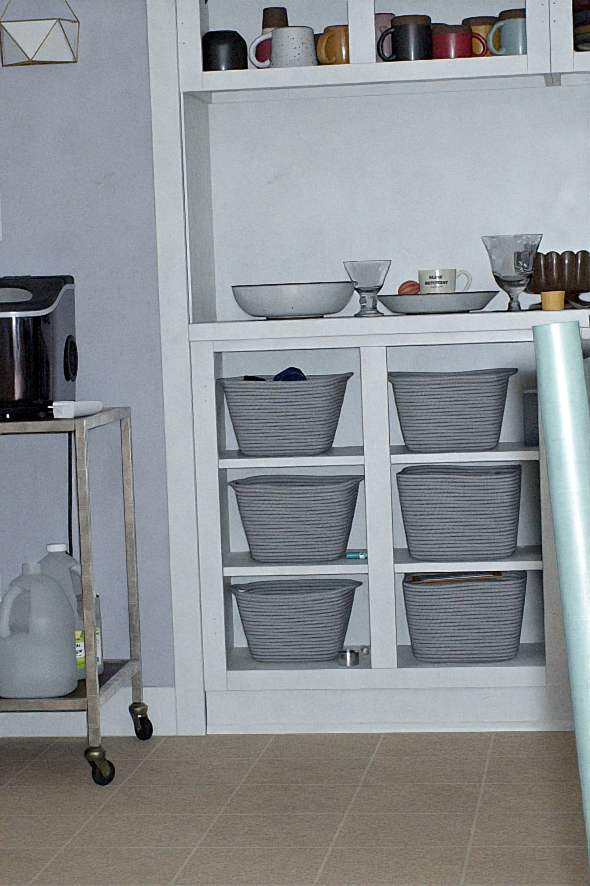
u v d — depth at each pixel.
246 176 4.780
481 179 4.711
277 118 4.761
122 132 4.507
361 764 4.228
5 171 4.547
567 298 4.567
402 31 4.456
